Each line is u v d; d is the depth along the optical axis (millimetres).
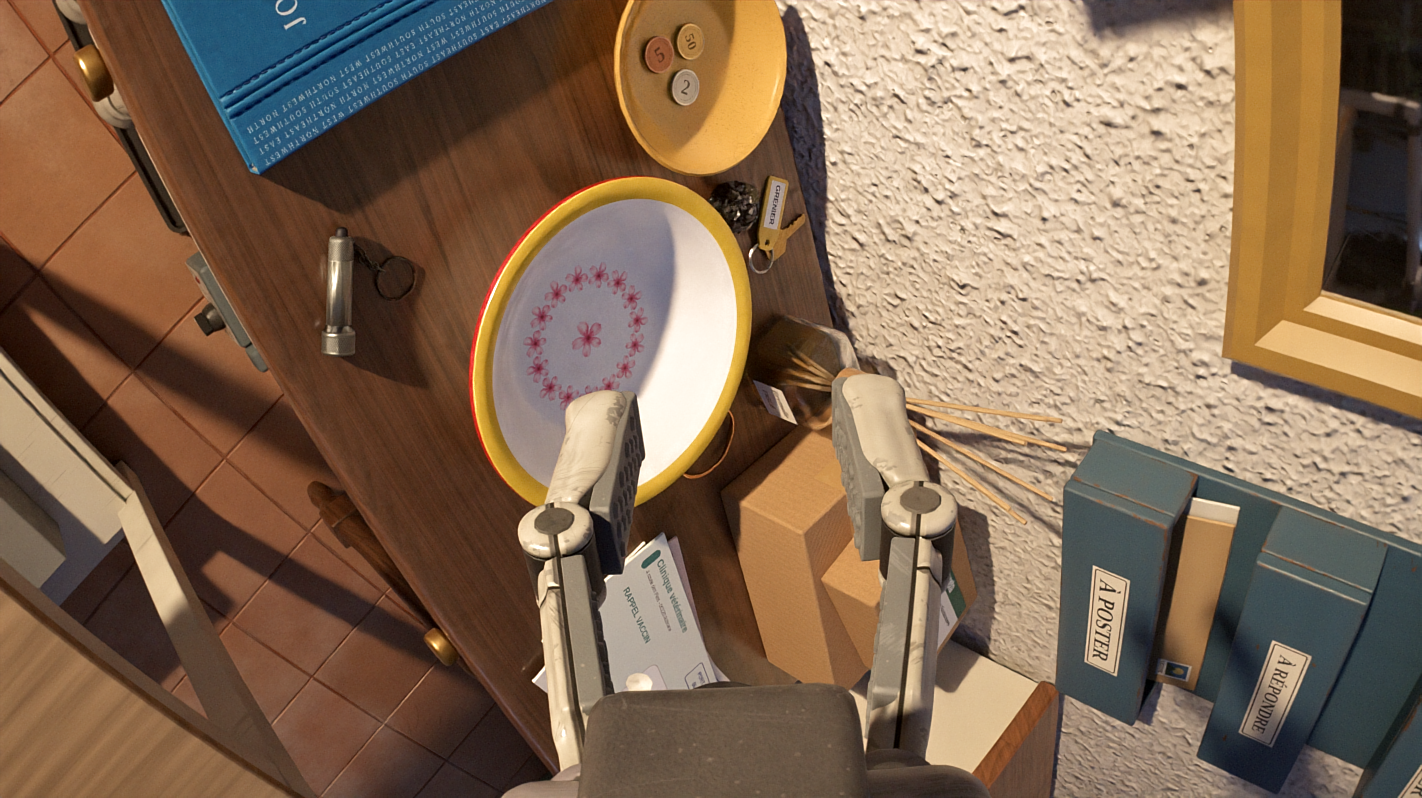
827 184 706
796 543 687
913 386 778
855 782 64
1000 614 885
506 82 500
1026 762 858
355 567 1442
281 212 431
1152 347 564
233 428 1231
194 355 1161
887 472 143
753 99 609
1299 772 665
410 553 546
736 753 67
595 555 142
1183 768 796
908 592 121
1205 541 592
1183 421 578
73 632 467
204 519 1231
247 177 413
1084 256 565
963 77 551
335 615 1436
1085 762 929
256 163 397
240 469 1256
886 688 107
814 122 675
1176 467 588
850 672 797
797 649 793
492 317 485
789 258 713
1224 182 457
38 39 884
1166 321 544
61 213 973
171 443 1167
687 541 726
